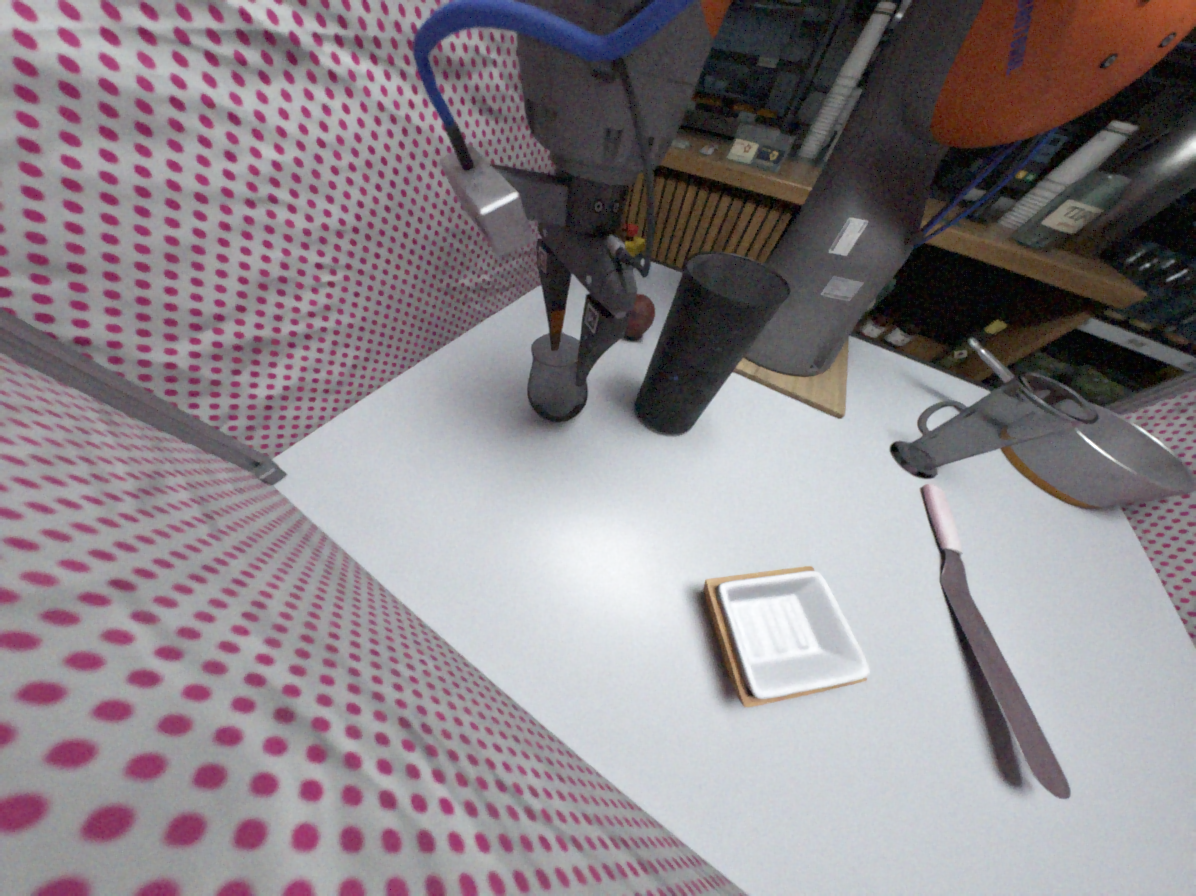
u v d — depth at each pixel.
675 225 1.121
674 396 0.325
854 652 0.222
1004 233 0.778
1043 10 0.177
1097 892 0.185
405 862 0.074
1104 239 0.706
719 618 0.237
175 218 0.190
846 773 0.215
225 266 0.221
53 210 0.152
